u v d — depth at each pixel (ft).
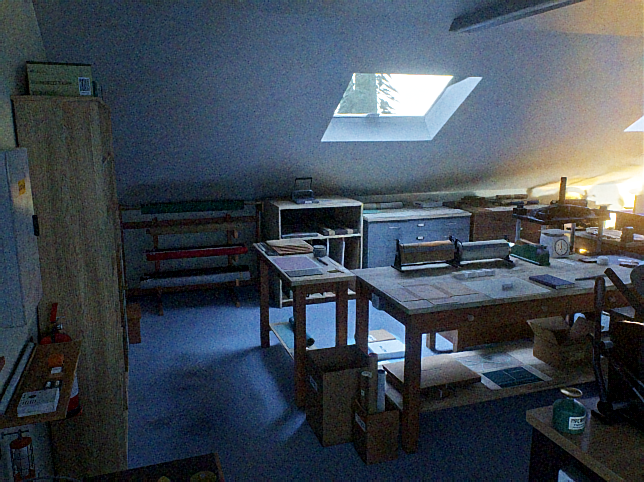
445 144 18.847
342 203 18.239
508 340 14.085
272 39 12.509
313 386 10.630
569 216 14.853
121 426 9.262
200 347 14.998
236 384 12.844
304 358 11.620
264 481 9.345
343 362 11.372
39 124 7.984
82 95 8.575
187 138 15.606
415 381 9.820
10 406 5.915
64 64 8.403
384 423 9.716
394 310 10.284
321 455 10.076
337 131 17.439
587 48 15.137
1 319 5.918
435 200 21.469
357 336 12.028
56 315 8.573
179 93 13.688
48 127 8.029
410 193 22.261
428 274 11.553
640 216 20.538
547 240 13.122
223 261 20.260
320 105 15.292
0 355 6.303
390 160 19.202
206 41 12.188
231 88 13.877
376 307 10.632
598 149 21.638
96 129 8.242
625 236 14.755
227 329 16.326
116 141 15.113
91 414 9.056
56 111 8.022
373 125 17.938
